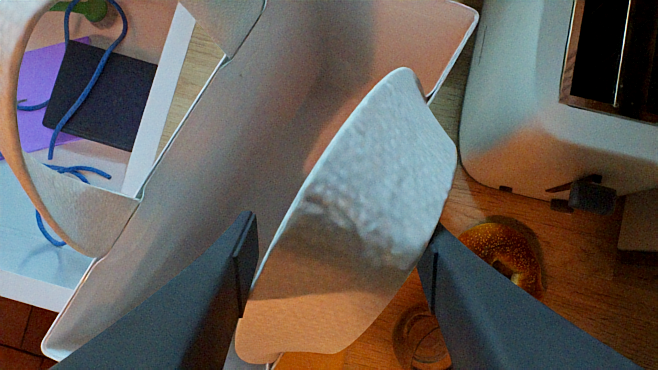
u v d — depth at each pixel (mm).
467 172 526
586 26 422
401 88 155
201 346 89
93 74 754
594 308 512
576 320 510
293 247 117
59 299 531
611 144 342
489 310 90
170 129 543
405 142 134
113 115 752
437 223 126
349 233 117
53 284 534
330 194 114
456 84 544
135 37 809
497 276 103
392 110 138
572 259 518
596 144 342
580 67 416
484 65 464
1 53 123
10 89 126
